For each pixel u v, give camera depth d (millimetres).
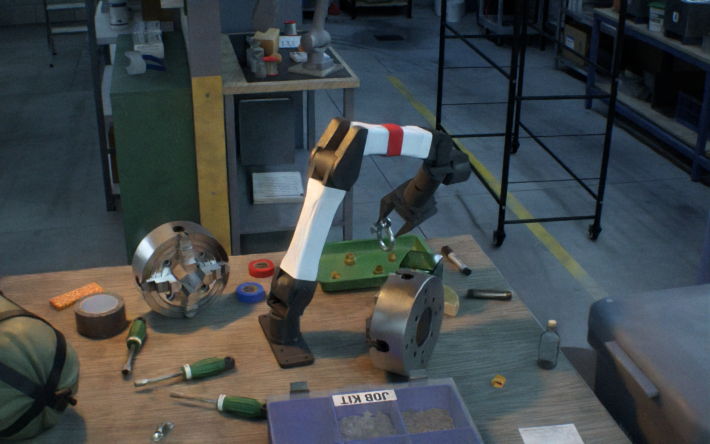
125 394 1629
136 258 1829
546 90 6405
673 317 1730
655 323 1712
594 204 4486
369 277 1988
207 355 1755
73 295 1938
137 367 1711
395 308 1597
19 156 5065
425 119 5727
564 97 3742
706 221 4309
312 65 3312
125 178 3236
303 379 1684
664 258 3931
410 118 5743
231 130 3238
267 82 3211
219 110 3161
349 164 1681
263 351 1771
